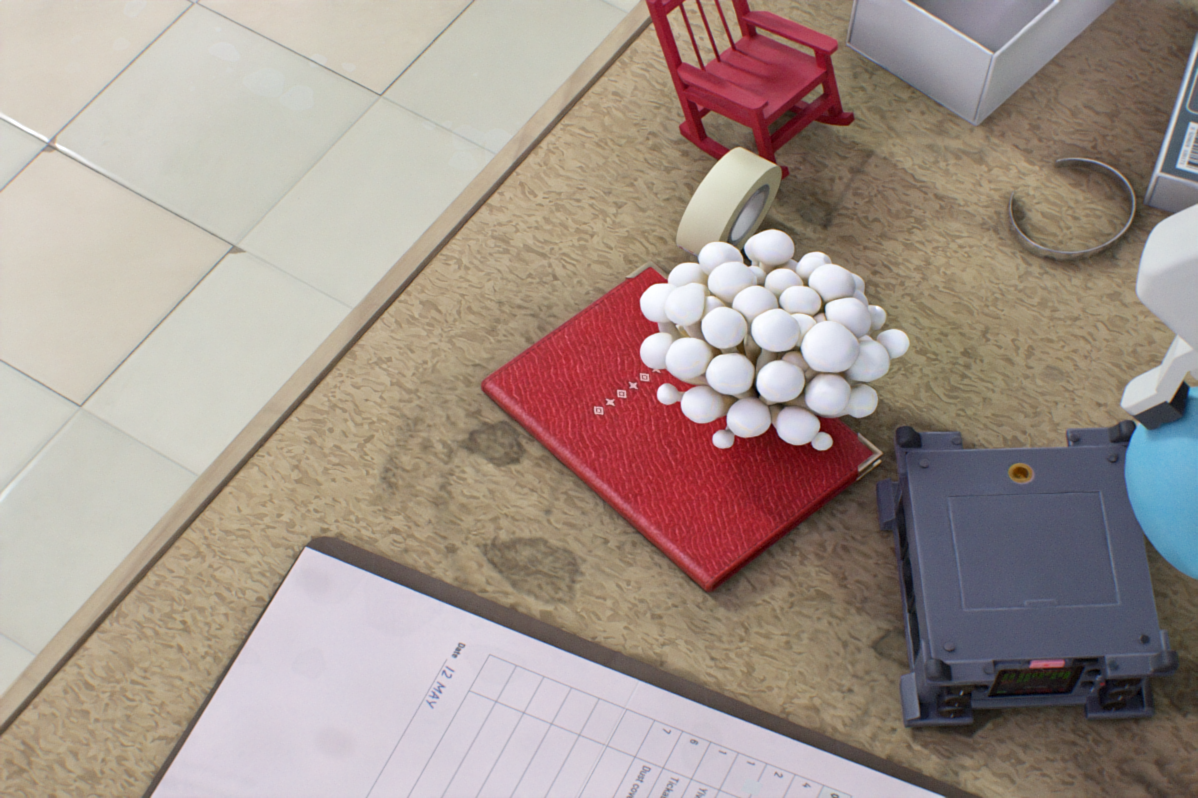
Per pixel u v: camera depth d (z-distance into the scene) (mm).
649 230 1121
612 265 1111
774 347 988
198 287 2029
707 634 1020
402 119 2121
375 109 2126
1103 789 988
